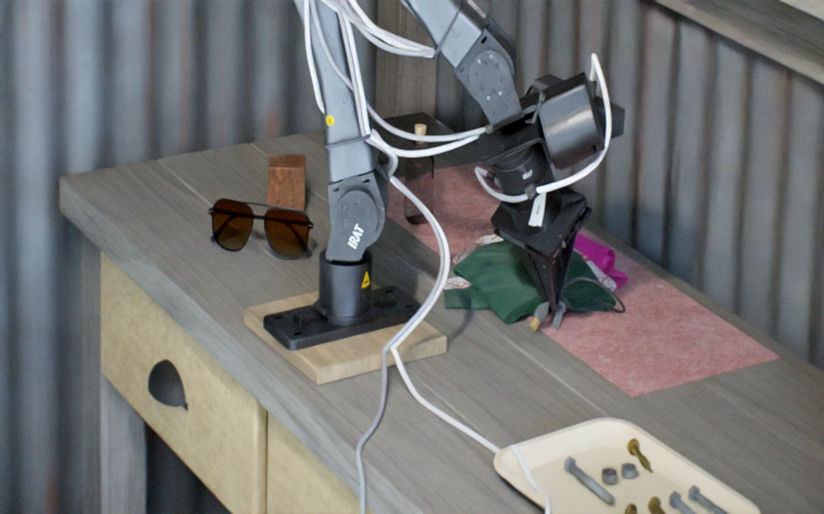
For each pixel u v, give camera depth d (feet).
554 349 9.167
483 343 9.191
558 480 8.183
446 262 8.990
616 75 10.393
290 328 8.998
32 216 10.999
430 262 9.895
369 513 8.423
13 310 11.045
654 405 8.760
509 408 8.689
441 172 10.836
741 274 9.729
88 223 10.358
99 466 10.729
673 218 10.102
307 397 8.704
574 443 8.392
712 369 9.049
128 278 10.185
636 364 9.062
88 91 11.001
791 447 8.497
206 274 9.688
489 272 9.612
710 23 9.554
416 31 11.611
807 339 9.461
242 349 9.081
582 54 10.603
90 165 11.079
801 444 8.521
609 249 9.812
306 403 8.660
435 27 8.782
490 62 8.779
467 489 8.114
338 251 8.974
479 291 9.530
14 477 11.217
